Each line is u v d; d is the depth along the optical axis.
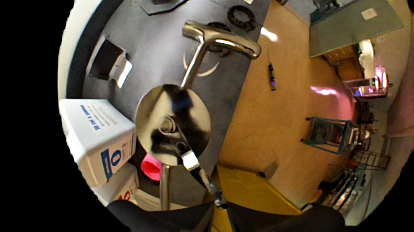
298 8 2.018
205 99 0.259
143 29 0.206
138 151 0.162
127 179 0.073
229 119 0.274
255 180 0.831
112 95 0.150
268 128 1.320
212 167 0.237
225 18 0.304
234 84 0.290
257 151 1.229
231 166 1.084
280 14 1.693
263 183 0.831
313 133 1.349
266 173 1.234
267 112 1.339
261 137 1.271
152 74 0.214
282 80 1.484
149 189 0.133
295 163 1.455
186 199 0.177
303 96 1.625
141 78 0.200
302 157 1.530
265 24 1.511
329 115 1.980
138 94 0.193
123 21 0.169
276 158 1.320
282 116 1.420
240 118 1.206
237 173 0.841
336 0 2.001
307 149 1.591
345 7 1.020
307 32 1.952
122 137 0.102
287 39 1.643
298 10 1.994
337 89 2.287
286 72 1.531
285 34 1.644
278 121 1.387
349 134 0.904
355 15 0.806
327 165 1.996
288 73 1.545
